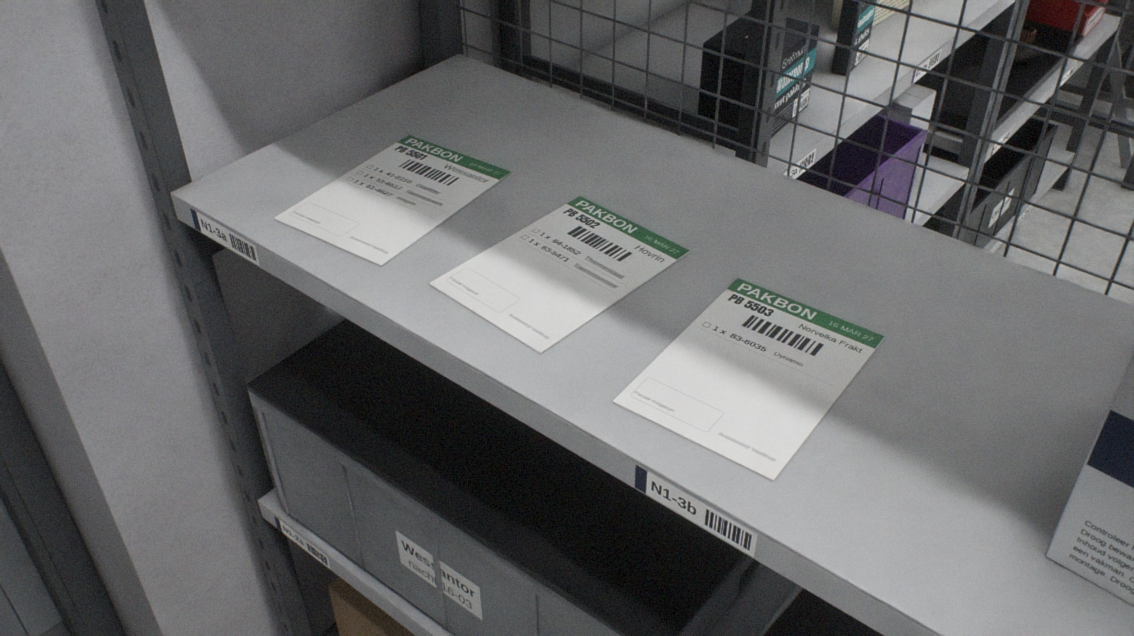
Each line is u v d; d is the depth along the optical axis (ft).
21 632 5.140
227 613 5.279
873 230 3.473
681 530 3.537
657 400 2.831
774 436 2.724
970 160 7.309
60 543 4.943
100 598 5.279
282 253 3.382
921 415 2.791
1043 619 2.293
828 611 3.283
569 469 3.755
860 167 6.709
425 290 3.226
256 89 4.140
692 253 3.374
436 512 3.623
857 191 5.780
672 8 6.233
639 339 3.040
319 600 5.859
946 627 2.278
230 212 3.572
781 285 3.240
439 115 4.107
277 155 3.870
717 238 3.440
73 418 4.082
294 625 5.284
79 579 5.122
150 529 4.636
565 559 3.444
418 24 4.690
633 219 3.530
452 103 4.185
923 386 2.880
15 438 4.525
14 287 3.695
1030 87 7.937
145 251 4.035
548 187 3.690
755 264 3.326
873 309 3.145
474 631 3.970
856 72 5.568
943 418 2.782
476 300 3.177
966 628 2.276
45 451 4.643
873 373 2.922
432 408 4.003
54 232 3.705
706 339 3.030
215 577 5.100
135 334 4.153
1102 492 2.235
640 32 5.976
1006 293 3.204
